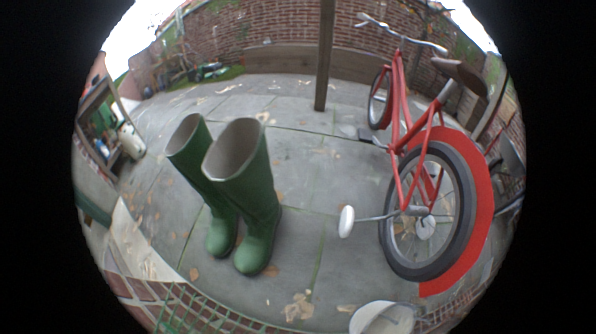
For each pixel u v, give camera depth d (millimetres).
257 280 327
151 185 517
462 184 128
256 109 962
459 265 73
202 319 120
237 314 222
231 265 350
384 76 588
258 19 1437
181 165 218
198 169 257
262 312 249
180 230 398
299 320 235
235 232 414
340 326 207
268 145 714
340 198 527
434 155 237
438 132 230
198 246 373
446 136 200
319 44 592
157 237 345
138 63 1407
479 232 62
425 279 131
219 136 214
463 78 93
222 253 350
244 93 1193
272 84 1322
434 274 116
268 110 947
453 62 100
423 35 775
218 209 363
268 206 312
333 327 207
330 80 1442
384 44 1368
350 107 1003
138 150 621
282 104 1003
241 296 280
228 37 1711
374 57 1156
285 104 1003
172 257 312
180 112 1066
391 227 384
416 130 332
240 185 188
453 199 463
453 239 113
